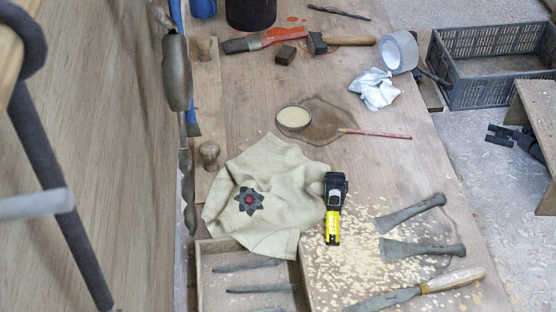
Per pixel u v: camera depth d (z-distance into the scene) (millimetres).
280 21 1631
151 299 724
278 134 1309
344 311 996
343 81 1438
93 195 476
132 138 676
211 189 1183
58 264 374
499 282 1031
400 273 1047
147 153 780
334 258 1072
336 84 1430
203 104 1374
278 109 1368
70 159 419
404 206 1156
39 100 361
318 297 1016
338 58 1504
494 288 1023
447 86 2246
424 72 2486
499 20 3127
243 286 1013
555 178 2028
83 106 466
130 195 637
